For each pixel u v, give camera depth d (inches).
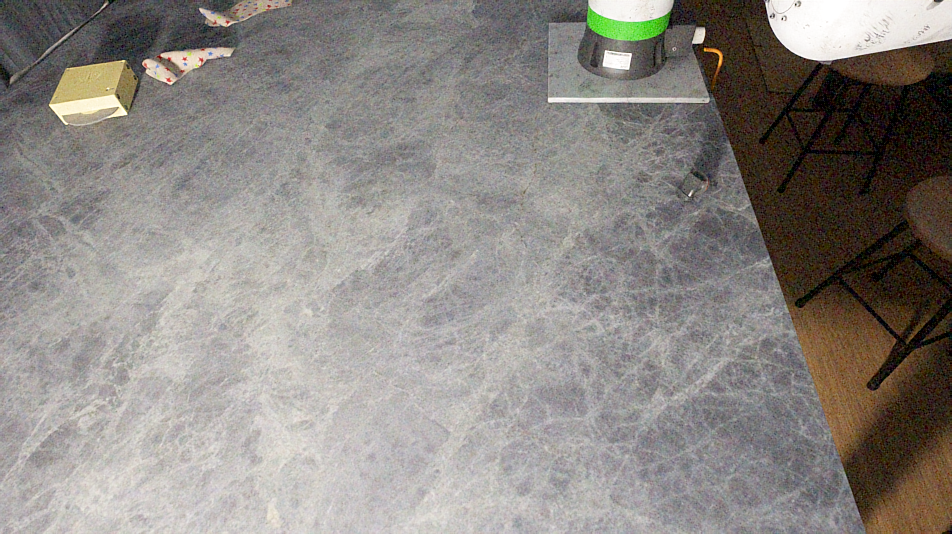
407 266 24.42
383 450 18.84
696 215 25.57
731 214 25.49
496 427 19.18
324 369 21.12
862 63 58.77
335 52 38.01
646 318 21.88
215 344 22.17
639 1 29.34
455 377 20.58
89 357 22.08
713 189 26.69
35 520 17.91
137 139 32.22
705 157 28.33
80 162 31.00
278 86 35.38
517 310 22.49
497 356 21.09
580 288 23.07
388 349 21.57
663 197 26.50
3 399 21.00
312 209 27.29
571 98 32.06
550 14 40.10
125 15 44.03
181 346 22.20
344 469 18.48
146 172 30.05
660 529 16.72
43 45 40.31
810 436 18.37
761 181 72.76
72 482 18.69
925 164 73.24
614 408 19.41
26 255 26.21
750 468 17.78
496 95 33.29
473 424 19.30
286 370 21.18
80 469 18.98
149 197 28.60
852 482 46.88
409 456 18.66
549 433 18.93
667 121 30.59
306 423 19.66
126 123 33.43
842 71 58.79
